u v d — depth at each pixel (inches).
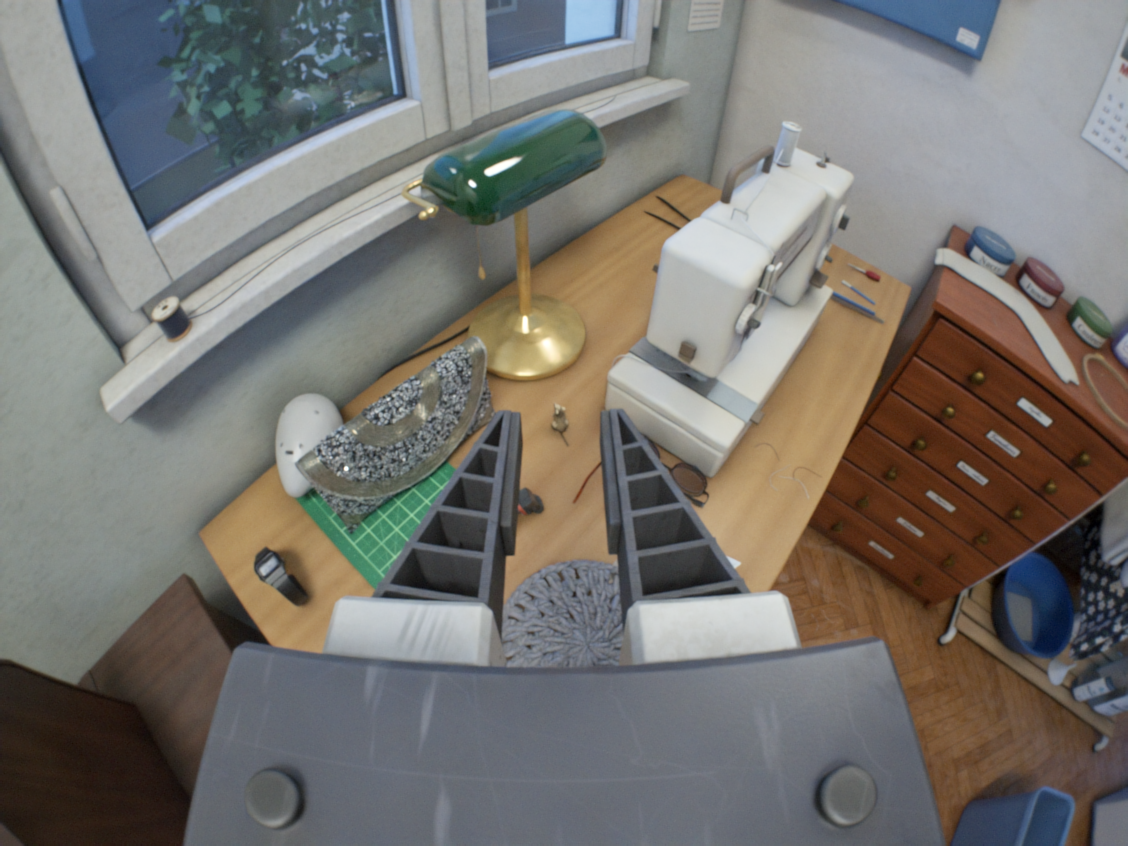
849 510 47.42
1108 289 27.75
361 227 20.12
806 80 37.17
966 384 30.73
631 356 25.08
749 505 24.28
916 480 39.17
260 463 24.25
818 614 48.83
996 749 37.36
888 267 44.02
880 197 40.06
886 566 48.27
